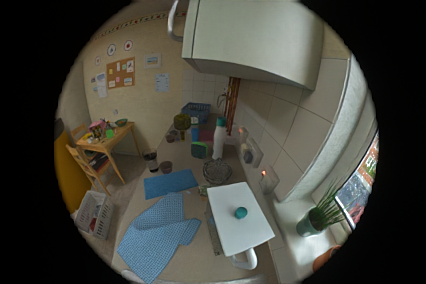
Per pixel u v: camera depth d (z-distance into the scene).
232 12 0.109
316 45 0.128
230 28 0.128
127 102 1.341
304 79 0.179
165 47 1.027
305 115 0.236
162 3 0.536
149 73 1.183
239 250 0.134
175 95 1.406
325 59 0.134
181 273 0.188
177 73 1.247
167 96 1.398
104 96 1.172
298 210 0.282
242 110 0.748
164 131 1.683
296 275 0.103
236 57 0.159
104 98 1.210
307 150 0.229
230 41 0.143
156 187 0.473
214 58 0.159
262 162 0.463
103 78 1.015
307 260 0.127
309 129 0.224
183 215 0.384
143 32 0.832
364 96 0.109
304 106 0.237
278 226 0.259
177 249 0.262
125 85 1.190
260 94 0.491
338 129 0.160
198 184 0.537
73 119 0.864
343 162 0.209
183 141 0.862
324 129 0.177
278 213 0.283
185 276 0.181
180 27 0.898
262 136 0.477
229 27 0.127
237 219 0.188
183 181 0.535
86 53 0.654
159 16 0.742
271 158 0.397
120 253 0.172
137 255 0.193
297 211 0.279
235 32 0.133
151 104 1.426
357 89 0.103
